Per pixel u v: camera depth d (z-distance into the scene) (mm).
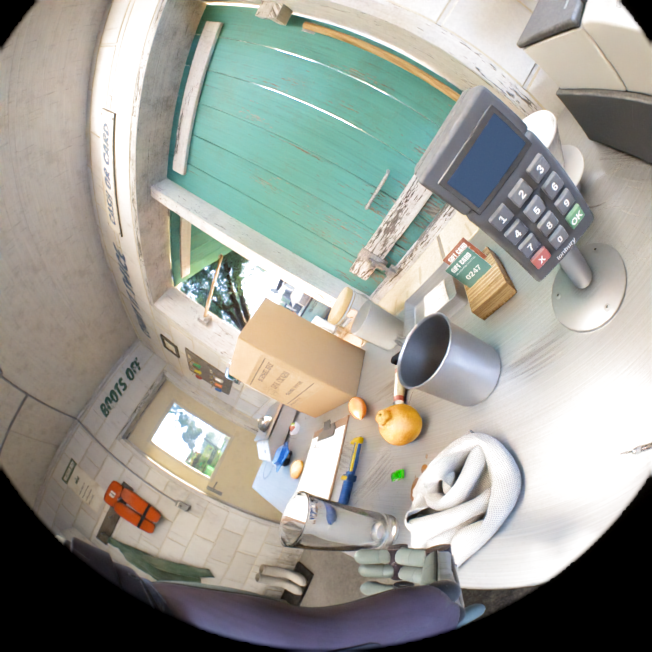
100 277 1114
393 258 742
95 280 1069
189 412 1768
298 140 615
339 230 741
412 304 550
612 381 72
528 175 112
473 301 312
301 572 715
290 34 439
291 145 628
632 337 67
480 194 131
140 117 512
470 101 104
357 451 371
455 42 259
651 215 62
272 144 639
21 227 384
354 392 573
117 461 919
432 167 134
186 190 827
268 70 512
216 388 1536
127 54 368
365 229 714
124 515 513
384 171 601
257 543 937
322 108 548
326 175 653
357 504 265
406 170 582
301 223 765
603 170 142
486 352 231
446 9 223
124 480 825
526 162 109
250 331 578
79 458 653
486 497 105
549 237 126
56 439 547
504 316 268
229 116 615
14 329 364
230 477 1473
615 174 120
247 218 814
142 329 1575
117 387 1413
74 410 890
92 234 927
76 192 695
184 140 678
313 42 444
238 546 846
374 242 710
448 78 411
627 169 97
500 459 127
